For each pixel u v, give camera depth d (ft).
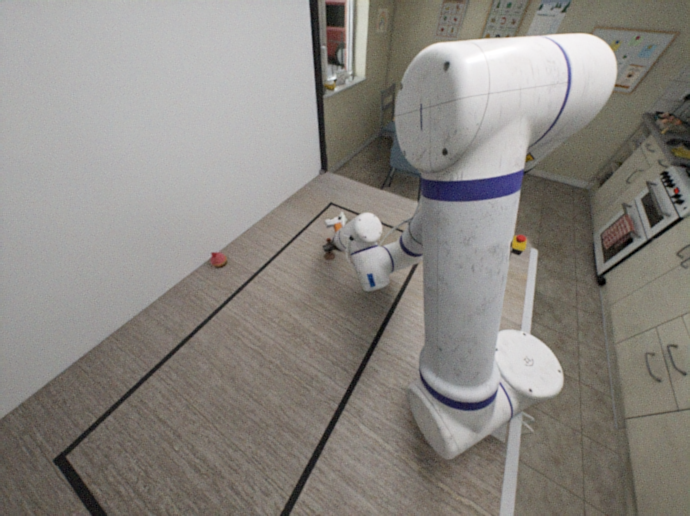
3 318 2.057
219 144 3.081
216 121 2.933
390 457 2.170
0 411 2.283
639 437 4.130
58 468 2.085
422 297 3.277
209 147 2.986
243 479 2.058
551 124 0.955
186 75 2.485
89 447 2.180
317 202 4.630
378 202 4.665
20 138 1.768
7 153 1.746
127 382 2.531
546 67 0.834
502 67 0.776
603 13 7.464
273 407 2.406
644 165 7.236
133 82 2.165
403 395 2.497
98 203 2.289
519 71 0.797
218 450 2.181
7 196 1.821
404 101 1.001
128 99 2.181
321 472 2.096
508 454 2.208
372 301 3.221
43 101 1.790
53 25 1.699
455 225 1.055
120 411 2.363
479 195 0.965
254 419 2.338
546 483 4.250
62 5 1.699
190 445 2.201
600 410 4.999
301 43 3.546
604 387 5.286
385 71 11.393
